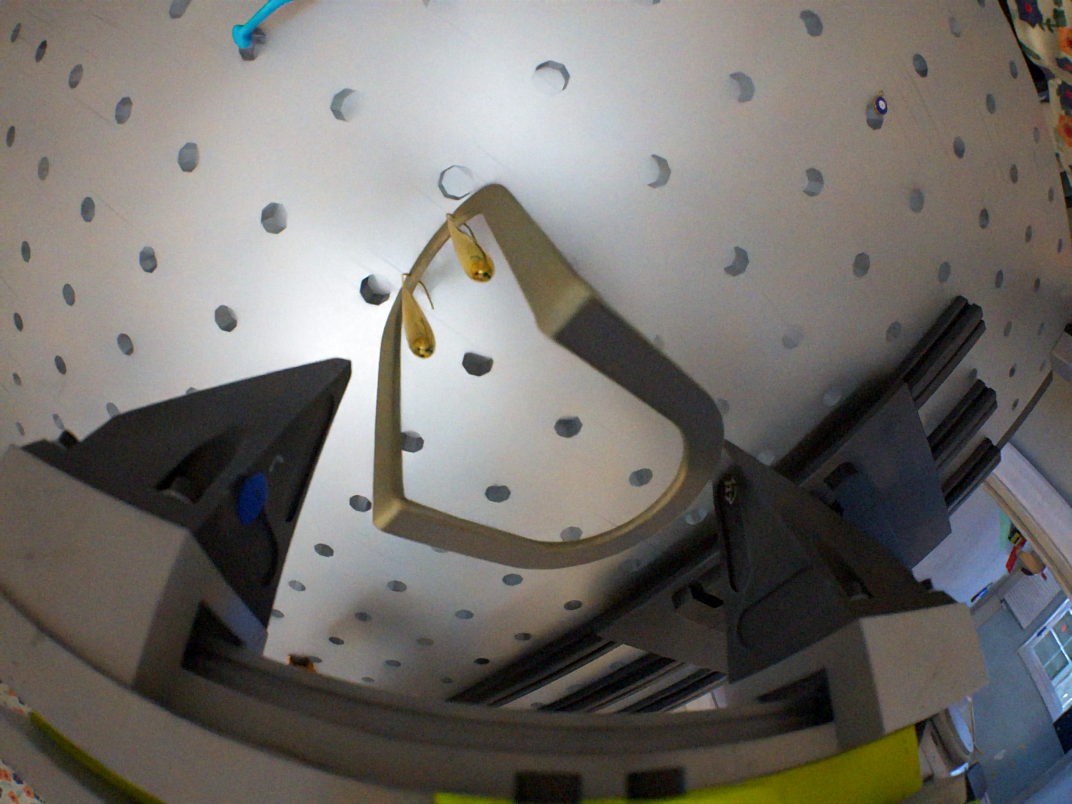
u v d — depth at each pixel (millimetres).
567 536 248
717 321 183
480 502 224
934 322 191
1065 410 520
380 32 114
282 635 288
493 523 232
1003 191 147
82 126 99
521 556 109
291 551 236
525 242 90
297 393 80
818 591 66
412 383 186
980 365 211
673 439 214
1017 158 134
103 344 156
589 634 286
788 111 136
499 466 213
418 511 90
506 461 212
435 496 220
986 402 204
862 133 139
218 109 117
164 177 125
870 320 188
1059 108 99
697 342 187
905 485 220
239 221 142
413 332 119
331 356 176
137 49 90
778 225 162
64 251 127
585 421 204
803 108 135
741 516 96
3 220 103
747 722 54
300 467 81
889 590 64
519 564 111
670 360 81
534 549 108
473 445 205
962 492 252
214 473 57
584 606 281
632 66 128
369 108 128
